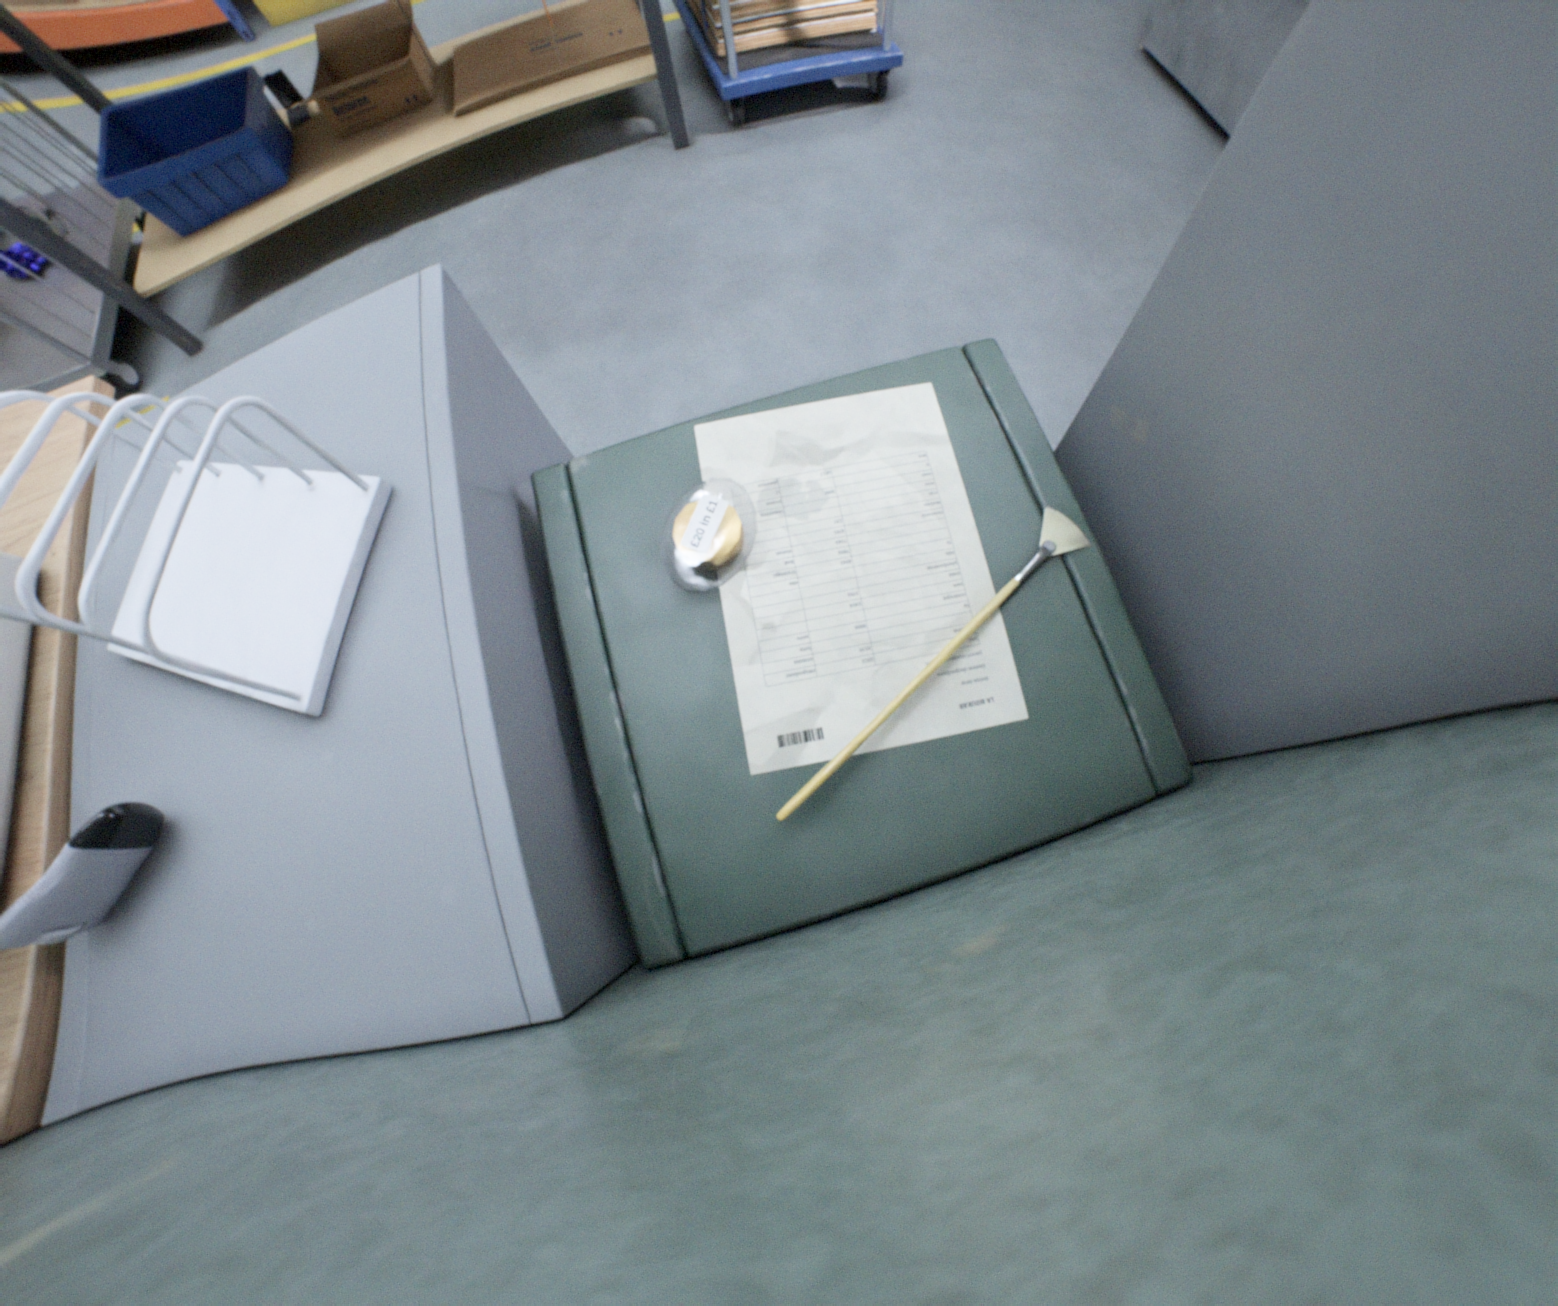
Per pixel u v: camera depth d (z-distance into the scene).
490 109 1.303
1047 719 0.473
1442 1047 0.082
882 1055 0.182
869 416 0.546
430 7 1.878
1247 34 1.223
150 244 1.299
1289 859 0.207
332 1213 0.137
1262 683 0.432
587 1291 0.093
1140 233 1.356
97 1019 0.347
